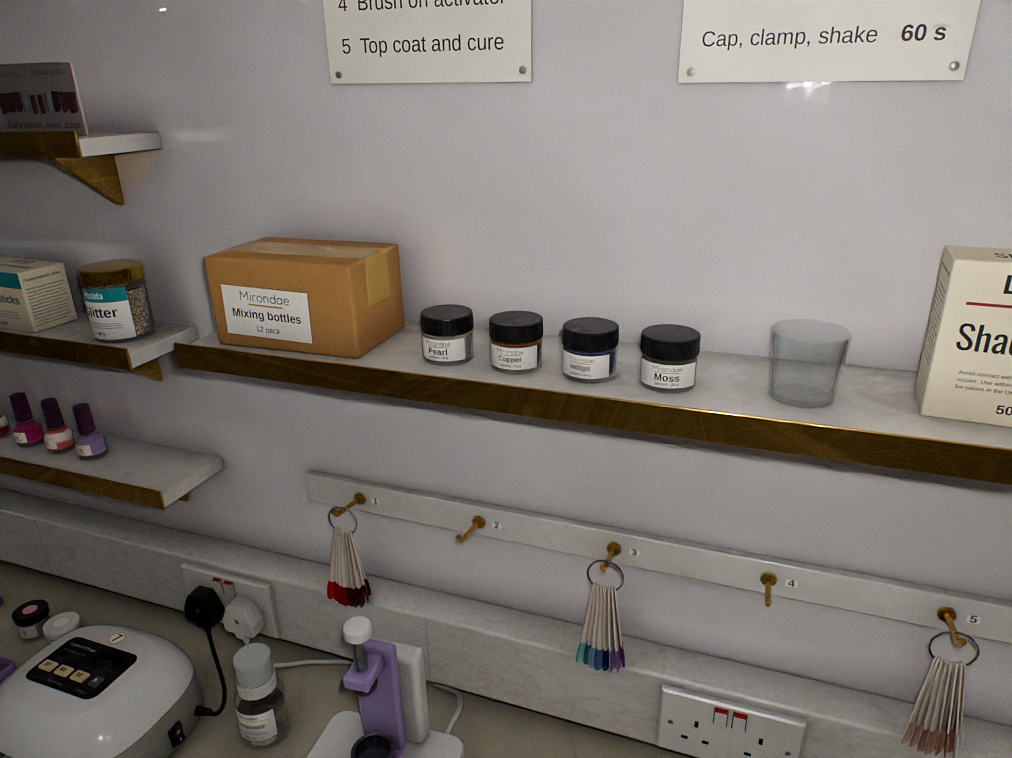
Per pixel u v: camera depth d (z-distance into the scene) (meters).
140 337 0.854
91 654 0.892
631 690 0.797
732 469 0.712
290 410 0.889
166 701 0.866
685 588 0.782
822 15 0.548
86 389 1.009
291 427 0.899
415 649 0.783
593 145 0.645
